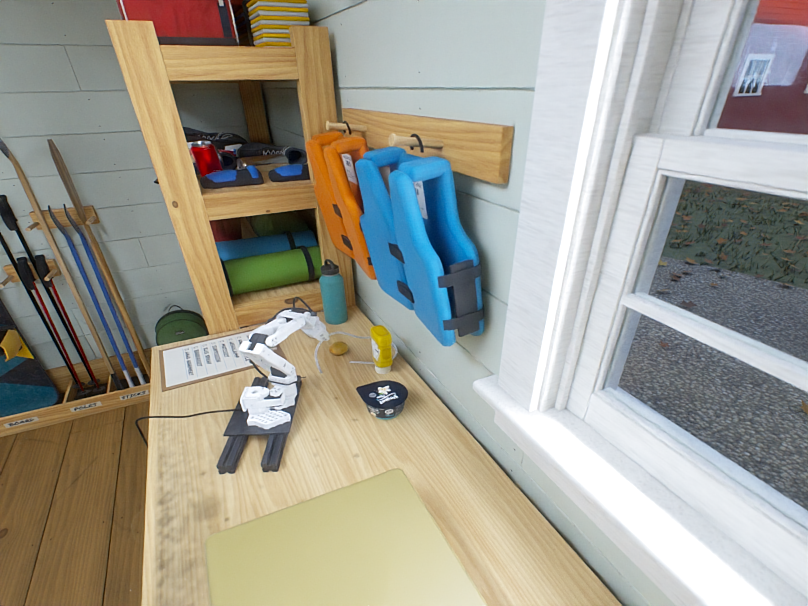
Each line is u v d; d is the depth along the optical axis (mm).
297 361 1236
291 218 1754
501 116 642
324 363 1225
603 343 640
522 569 700
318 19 1206
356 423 1007
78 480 1897
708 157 446
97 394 2392
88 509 1765
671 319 534
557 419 732
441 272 709
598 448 673
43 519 1727
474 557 719
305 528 666
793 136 423
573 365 696
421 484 851
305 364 1222
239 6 1615
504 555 721
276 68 1100
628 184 535
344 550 634
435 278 710
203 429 997
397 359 1237
